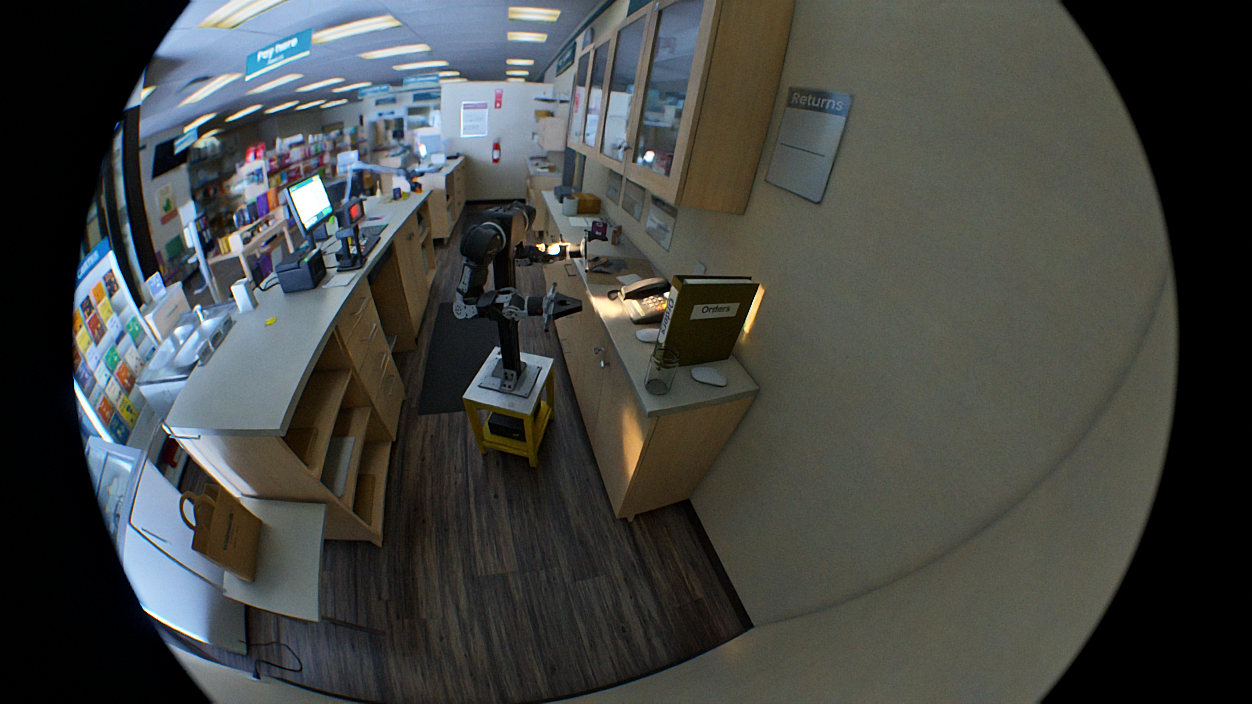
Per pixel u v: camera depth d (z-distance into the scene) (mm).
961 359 395
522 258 1241
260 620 408
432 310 2472
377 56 2853
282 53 772
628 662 865
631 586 1144
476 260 852
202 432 368
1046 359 224
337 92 4756
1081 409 144
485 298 883
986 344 344
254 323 735
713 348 987
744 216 948
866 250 579
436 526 1184
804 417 796
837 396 691
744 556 1037
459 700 593
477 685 672
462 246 822
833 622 483
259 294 873
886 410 560
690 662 779
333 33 1435
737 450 1087
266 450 511
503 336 1230
